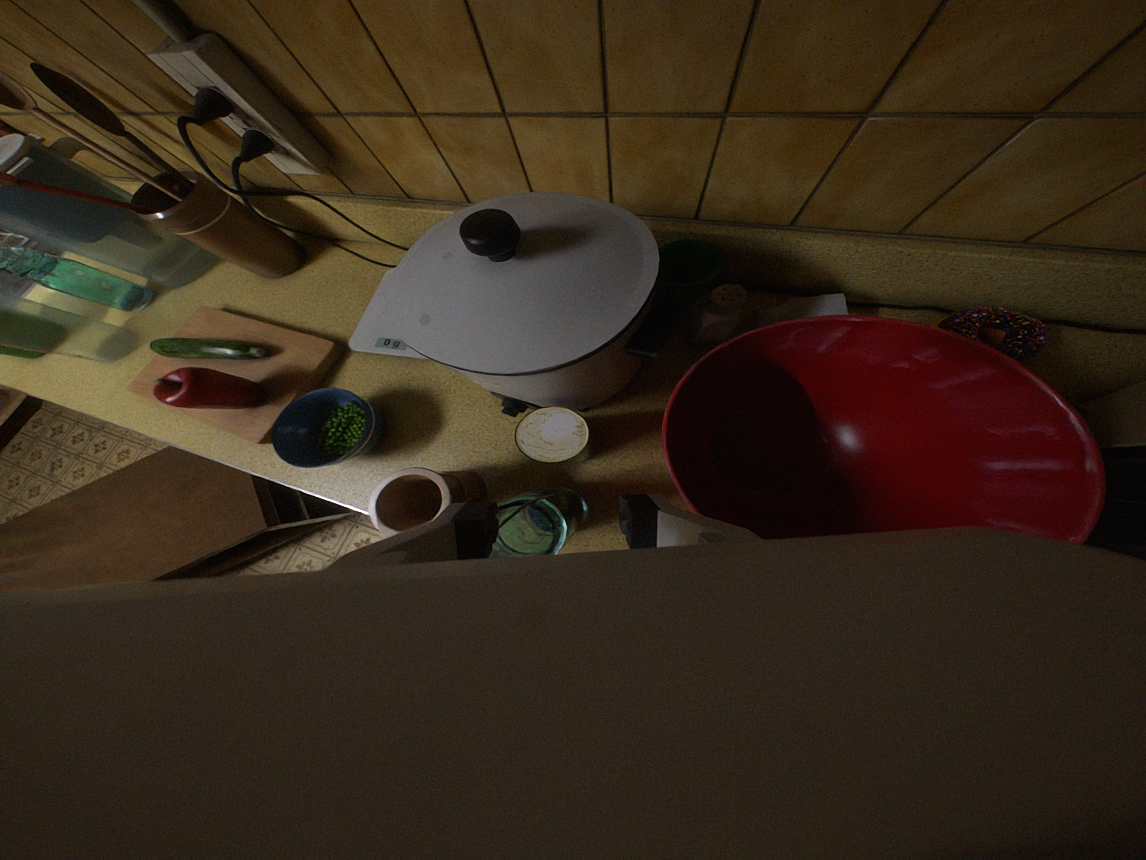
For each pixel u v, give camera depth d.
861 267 0.342
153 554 0.970
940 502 0.247
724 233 0.344
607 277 0.215
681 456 0.306
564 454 0.285
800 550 0.050
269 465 0.452
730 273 0.403
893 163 0.252
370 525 1.349
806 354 0.286
